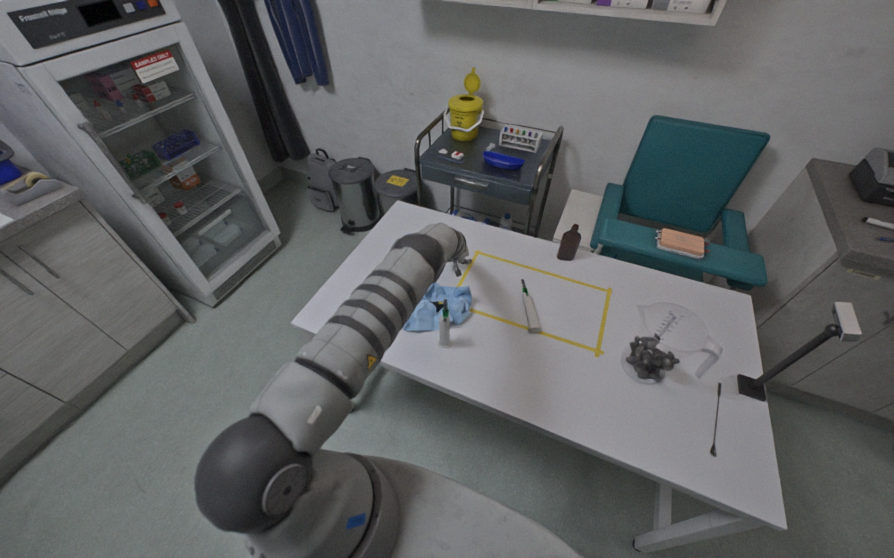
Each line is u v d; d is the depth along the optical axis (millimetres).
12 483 1521
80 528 1413
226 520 360
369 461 548
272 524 388
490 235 1423
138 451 1601
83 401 1716
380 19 1816
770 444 893
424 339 1107
